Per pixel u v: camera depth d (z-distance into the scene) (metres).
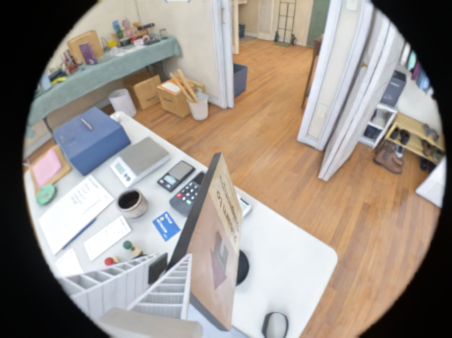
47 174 0.671
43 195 0.605
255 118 2.158
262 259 0.471
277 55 3.655
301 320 0.373
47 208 0.575
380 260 1.080
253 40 4.479
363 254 1.119
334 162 1.348
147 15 2.125
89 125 0.693
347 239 1.195
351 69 1.180
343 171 1.592
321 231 1.245
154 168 0.679
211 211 0.201
